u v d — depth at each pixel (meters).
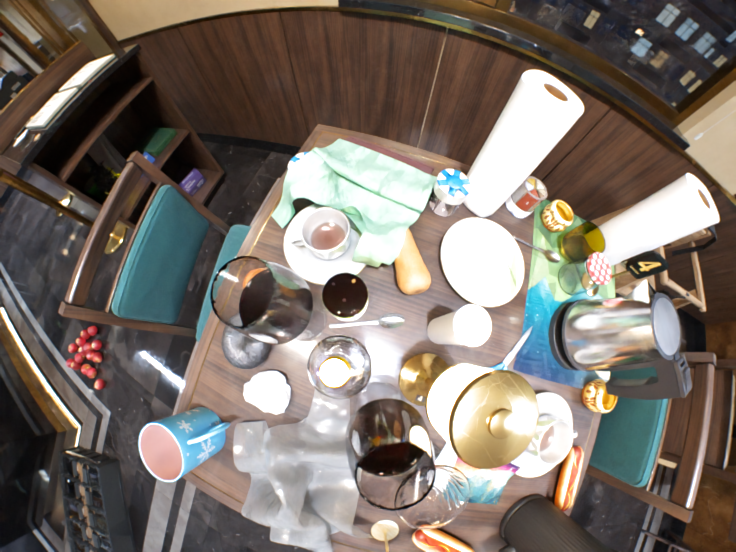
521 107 0.236
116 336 1.069
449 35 0.523
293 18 0.577
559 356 0.367
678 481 0.206
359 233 0.437
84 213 1.346
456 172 0.404
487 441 0.141
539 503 0.272
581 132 0.609
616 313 0.258
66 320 1.071
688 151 0.400
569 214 0.429
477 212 0.455
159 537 0.713
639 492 0.262
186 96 1.053
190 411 0.314
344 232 0.423
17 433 0.529
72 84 0.397
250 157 1.438
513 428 0.139
